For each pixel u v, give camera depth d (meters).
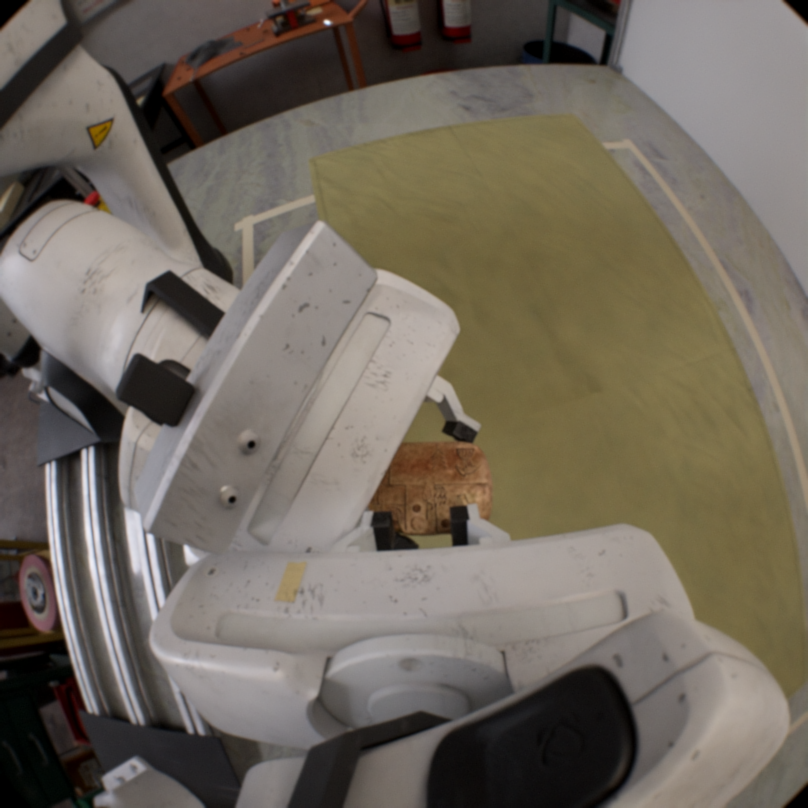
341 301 0.099
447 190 0.509
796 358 0.375
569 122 0.541
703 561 0.330
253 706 0.090
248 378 0.087
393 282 0.211
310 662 0.096
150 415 0.080
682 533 0.344
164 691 0.349
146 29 0.857
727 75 0.341
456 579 0.131
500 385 0.417
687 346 0.403
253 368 0.087
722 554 0.328
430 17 1.260
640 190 0.481
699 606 0.315
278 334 0.090
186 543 0.083
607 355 0.412
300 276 0.090
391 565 0.143
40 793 0.339
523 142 0.530
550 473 0.384
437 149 0.540
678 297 0.423
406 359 0.220
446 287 0.460
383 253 0.486
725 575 0.320
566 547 0.138
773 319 0.397
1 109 0.064
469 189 0.505
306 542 0.200
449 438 0.407
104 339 0.148
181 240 0.242
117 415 0.204
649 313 0.421
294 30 0.922
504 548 0.144
